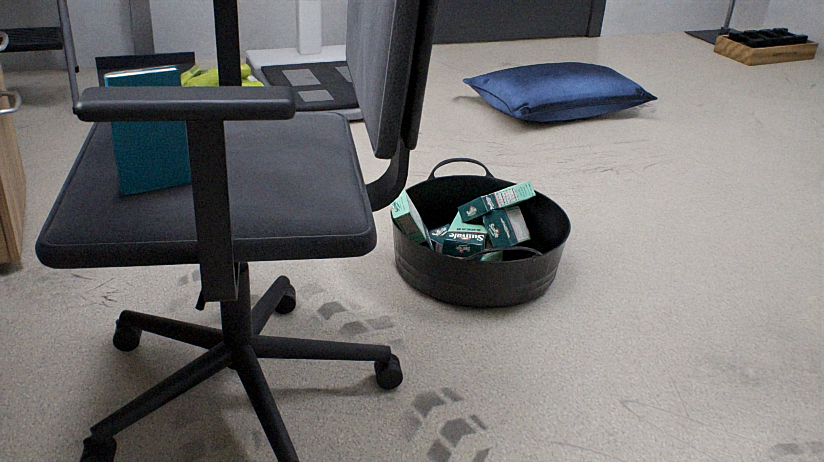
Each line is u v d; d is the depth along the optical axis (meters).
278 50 3.000
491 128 2.602
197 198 0.900
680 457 1.332
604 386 1.483
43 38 2.418
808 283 1.848
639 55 3.452
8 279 1.688
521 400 1.436
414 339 1.579
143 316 1.450
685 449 1.349
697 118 2.790
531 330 1.627
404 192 1.729
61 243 0.976
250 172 1.146
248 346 1.344
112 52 2.929
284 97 0.847
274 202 1.072
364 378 1.467
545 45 3.512
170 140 1.055
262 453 1.289
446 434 1.349
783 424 1.417
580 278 1.814
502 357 1.543
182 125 1.054
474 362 1.525
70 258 0.971
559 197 2.178
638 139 2.586
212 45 3.053
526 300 1.695
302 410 1.383
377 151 0.996
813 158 2.522
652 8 3.729
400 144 1.185
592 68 2.739
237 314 1.303
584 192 2.214
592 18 3.620
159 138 1.045
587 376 1.506
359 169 1.212
